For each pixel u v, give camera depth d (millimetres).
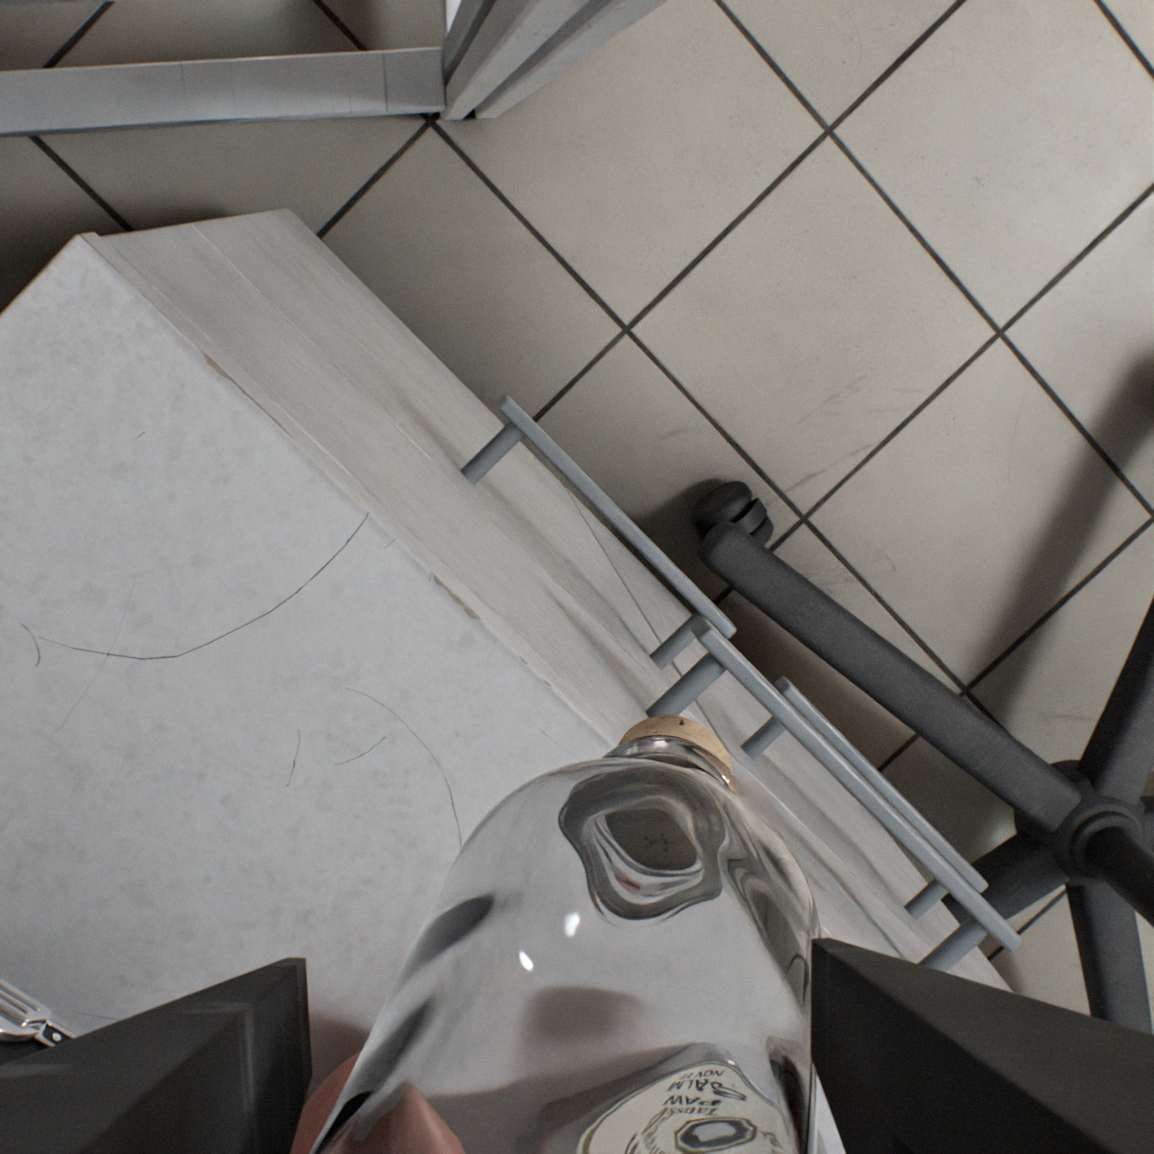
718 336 1092
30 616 329
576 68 1032
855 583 1154
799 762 790
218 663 337
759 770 583
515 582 434
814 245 1082
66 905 348
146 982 355
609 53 1031
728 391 1103
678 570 568
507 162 1043
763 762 623
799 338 1099
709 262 1077
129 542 327
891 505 1141
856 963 108
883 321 1103
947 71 1060
